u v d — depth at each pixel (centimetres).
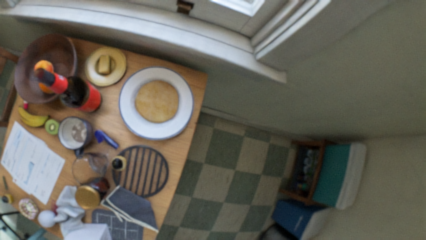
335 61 20.6
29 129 49.5
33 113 51.0
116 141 48.1
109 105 50.9
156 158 45.4
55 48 52.7
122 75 51.3
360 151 32.5
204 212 102.5
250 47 36.1
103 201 42.1
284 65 31.1
